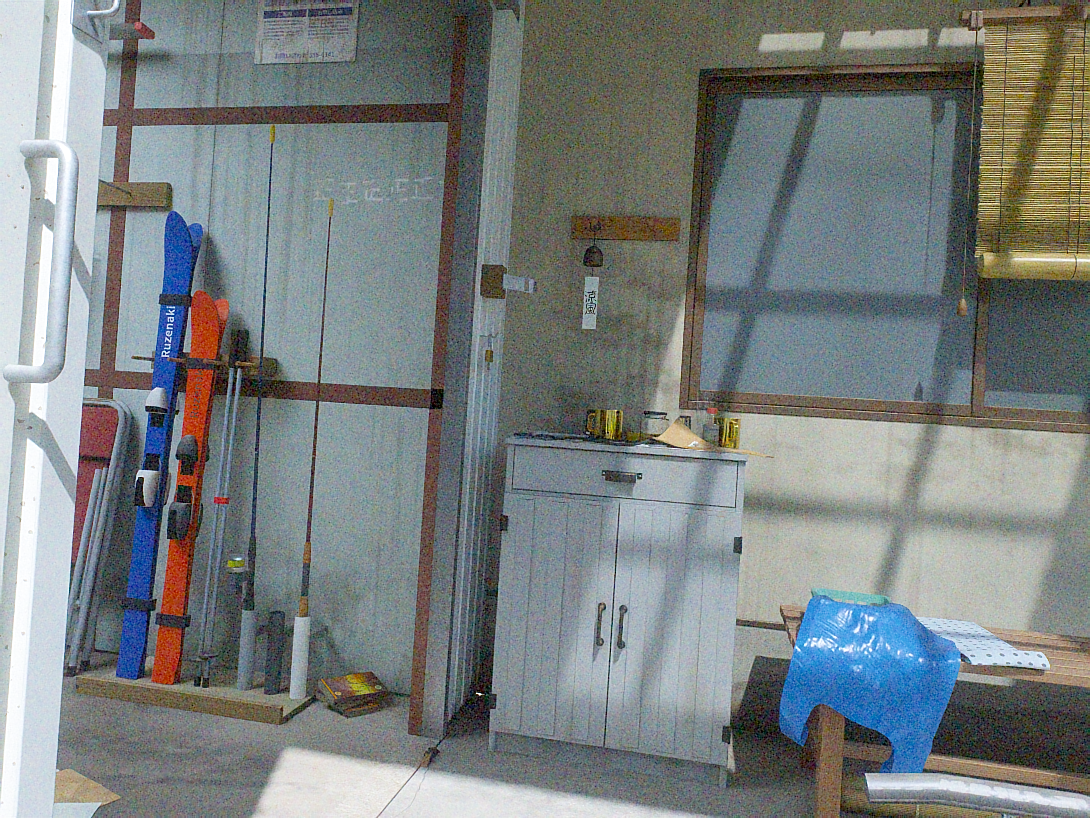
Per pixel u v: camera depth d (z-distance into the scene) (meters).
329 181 2.531
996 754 2.196
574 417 2.469
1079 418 2.245
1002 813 0.730
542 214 2.507
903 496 2.270
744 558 2.354
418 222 2.467
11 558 0.720
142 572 2.423
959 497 2.240
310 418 2.523
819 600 1.895
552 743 2.067
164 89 2.663
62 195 0.681
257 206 2.581
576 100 2.495
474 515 2.325
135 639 2.409
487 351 2.246
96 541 2.502
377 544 2.466
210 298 2.437
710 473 1.992
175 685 2.364
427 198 2.459
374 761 1.990
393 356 2.472
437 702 2.148
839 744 1.799
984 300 2.266
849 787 1.868
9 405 0.699
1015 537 2.208
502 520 2.075
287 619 2.517
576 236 2.467
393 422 2.466
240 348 2.436
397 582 2.449
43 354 0.734
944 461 2.250
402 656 2.439
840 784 1.796
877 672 1.766
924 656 1.755
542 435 2.080
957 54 2.272
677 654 1.978
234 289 2.590
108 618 2.652
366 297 2.495
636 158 2.451
